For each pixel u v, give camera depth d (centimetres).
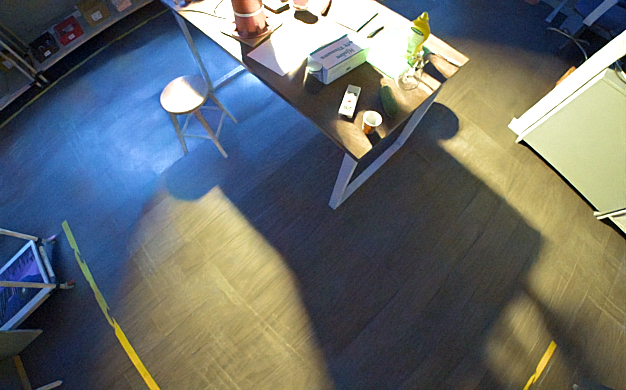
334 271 135.0
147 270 134.6
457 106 177.0
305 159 160.0
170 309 127.2
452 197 150.4
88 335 120.1
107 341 119.6
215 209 148.0
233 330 123.9
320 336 123.0
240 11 87.2
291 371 116.9
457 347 119.4
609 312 120.7
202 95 123.3
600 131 114.0
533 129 149.1
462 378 113.4
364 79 88.6
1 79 174.8
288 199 150.2
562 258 134.7
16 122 177.8
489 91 183.7
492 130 169.5
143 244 140.0
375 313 126.9
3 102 172.7
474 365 115.5
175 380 114.0
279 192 151.8
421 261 136.5
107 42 210.5
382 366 117.3
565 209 146.8
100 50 206.3
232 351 120.1
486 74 191.0
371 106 84.0
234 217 146.2
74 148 165.4
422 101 85.1
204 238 141.6
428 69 91.1
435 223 144.4
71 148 165.5
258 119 171.6
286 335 123.2
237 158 160.5
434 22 215.6
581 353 113.2
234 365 117.7
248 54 93.6
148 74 190.6
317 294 130.7
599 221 143.1
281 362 118.5
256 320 125.9
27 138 170.6
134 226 143.9
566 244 137.9
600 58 100.7
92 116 176.0
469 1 234.4
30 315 121.8
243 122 170.8
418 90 87.0
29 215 145.9
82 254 137.1
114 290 130.0
